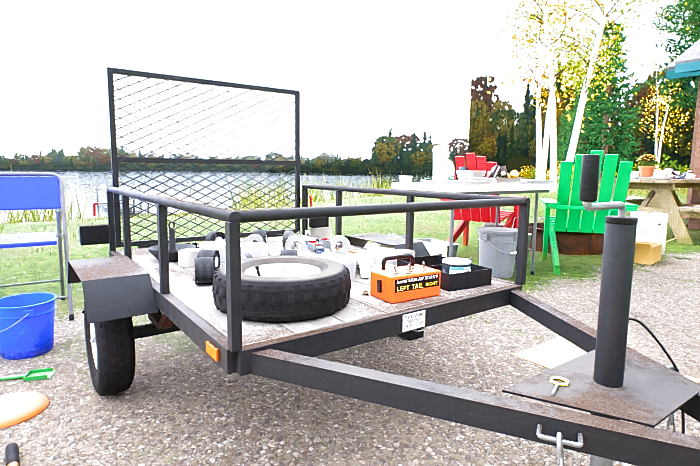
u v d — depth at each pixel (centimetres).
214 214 106.0
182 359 203.9
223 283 125.5
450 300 146.0
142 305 152.2
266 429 149.9
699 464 70.7
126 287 153.4
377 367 197.8
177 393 173.2
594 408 81.1
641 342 230.3
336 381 96.5
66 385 178.5
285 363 101.6
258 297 120.0
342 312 132.6
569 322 129.1
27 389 175.0
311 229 287.2
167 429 149.3
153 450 138.2
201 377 186.6
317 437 145.8
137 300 152.4
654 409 81.1
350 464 132.6
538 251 488.7
